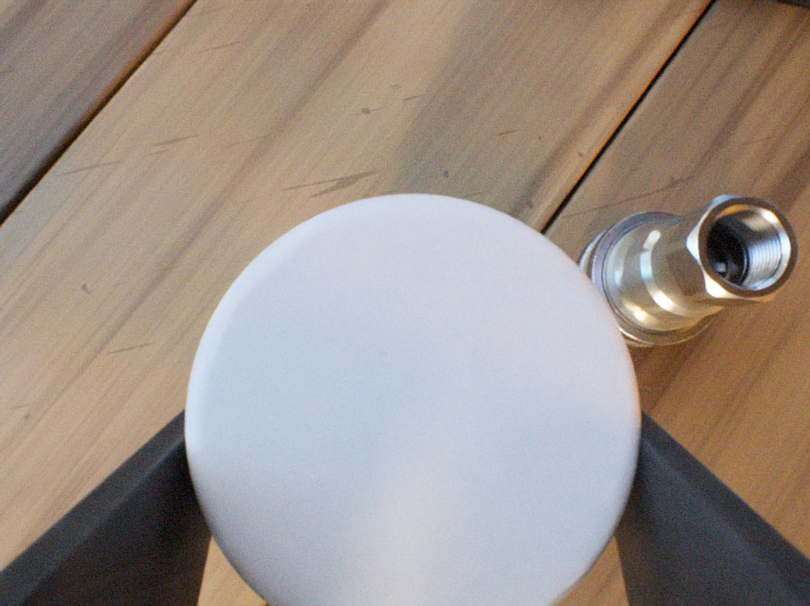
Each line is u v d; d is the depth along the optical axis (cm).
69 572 5.6
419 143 28.0
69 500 25.5
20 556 5.5
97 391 26.0
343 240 8.3
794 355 27.8
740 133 28.8
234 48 28.0
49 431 25.7
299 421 8.0
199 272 26.8
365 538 7.9
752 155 28.7
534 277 8.4
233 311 8.2
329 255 8.3
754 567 5.6
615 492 8.2
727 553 6.0
